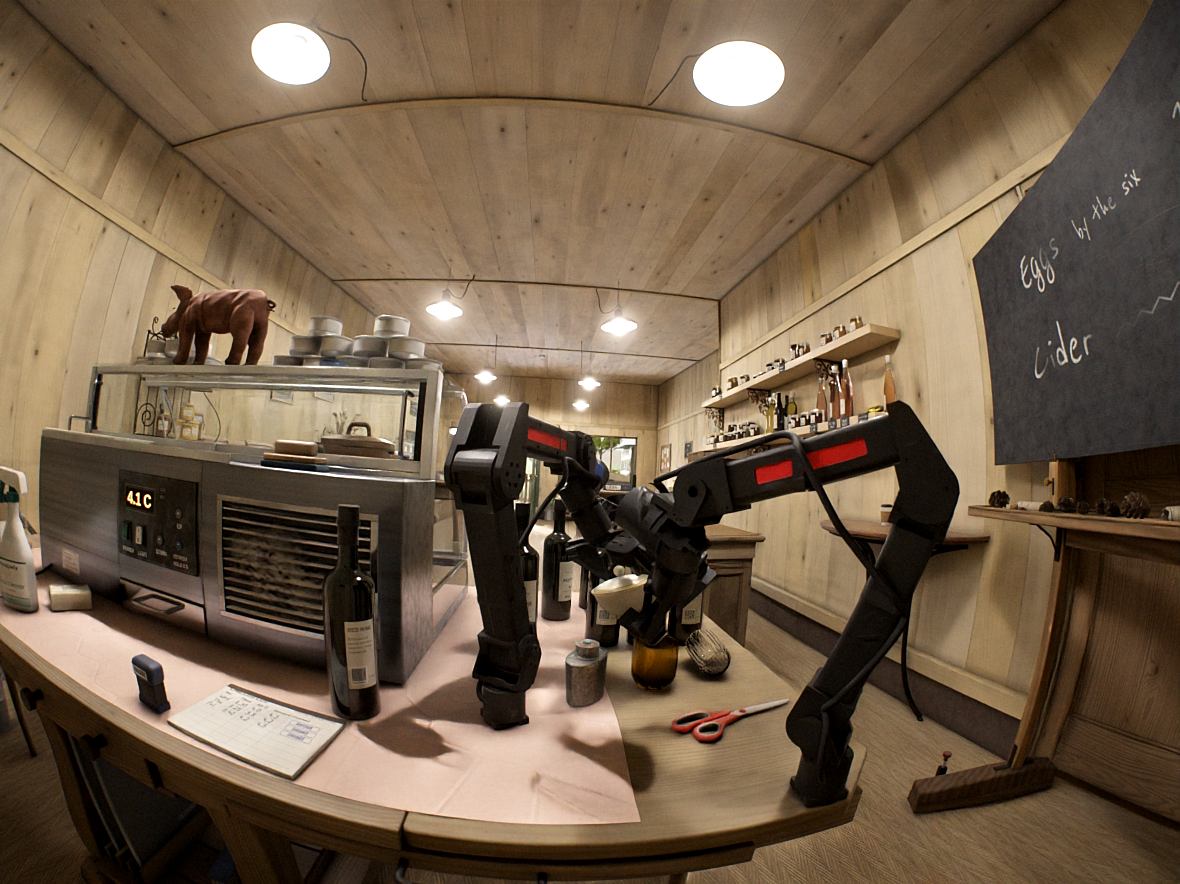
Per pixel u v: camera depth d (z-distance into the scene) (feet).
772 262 11.783
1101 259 2.054
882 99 5.155
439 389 2.765
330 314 15.158
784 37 4.485
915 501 1.133
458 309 14.121
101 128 3.594
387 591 2.077
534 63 5.546
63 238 3.607
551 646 2.925
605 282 15.261
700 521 1.710
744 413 13.647
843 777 1.165
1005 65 3.224
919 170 5.697
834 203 8.496
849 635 1.244
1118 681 2.142
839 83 5.112
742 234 10.892
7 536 1.121
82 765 1.024
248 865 1.164
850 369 8.255
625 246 12.322
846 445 1.344
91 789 1.002
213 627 1.930
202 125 5.424
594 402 36.640
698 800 1.292
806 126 6.355
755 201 9.206
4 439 2.882
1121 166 1.468
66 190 3.325
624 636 3.211
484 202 10.027
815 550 9.098
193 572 1.936
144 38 2.822
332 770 1.222
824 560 8.695
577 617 3.636
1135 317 1.743
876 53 4.260
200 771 0.926
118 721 0.908
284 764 1.135
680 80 5.774
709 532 7.858
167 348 2.968
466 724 1.783
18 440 3.193
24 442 3.328
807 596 9.150
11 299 2.754
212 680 1.547
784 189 8.512
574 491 2.553
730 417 14.782
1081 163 1.963
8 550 1.105
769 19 4.218
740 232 10.798
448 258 13.421
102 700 0.960
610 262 13.525
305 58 3.961
